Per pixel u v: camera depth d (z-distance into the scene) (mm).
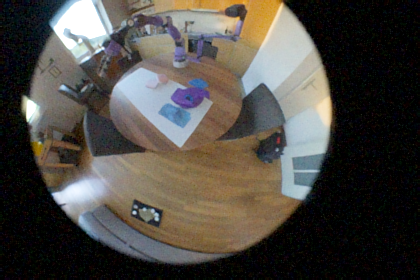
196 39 1350
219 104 418
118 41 154
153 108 421
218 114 387
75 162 744
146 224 433
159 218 500
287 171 470
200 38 373
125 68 837
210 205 580
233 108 401
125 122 385
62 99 681
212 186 714
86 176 664
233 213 459
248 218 354
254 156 824
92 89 813
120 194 633
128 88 528
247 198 532
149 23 199
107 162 859
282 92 597
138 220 454
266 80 817
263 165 722
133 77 602
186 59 620
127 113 414
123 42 174
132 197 636
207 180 762
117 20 1026
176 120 377
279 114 270
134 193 670
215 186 709
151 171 844
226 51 1332
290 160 494
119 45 168
